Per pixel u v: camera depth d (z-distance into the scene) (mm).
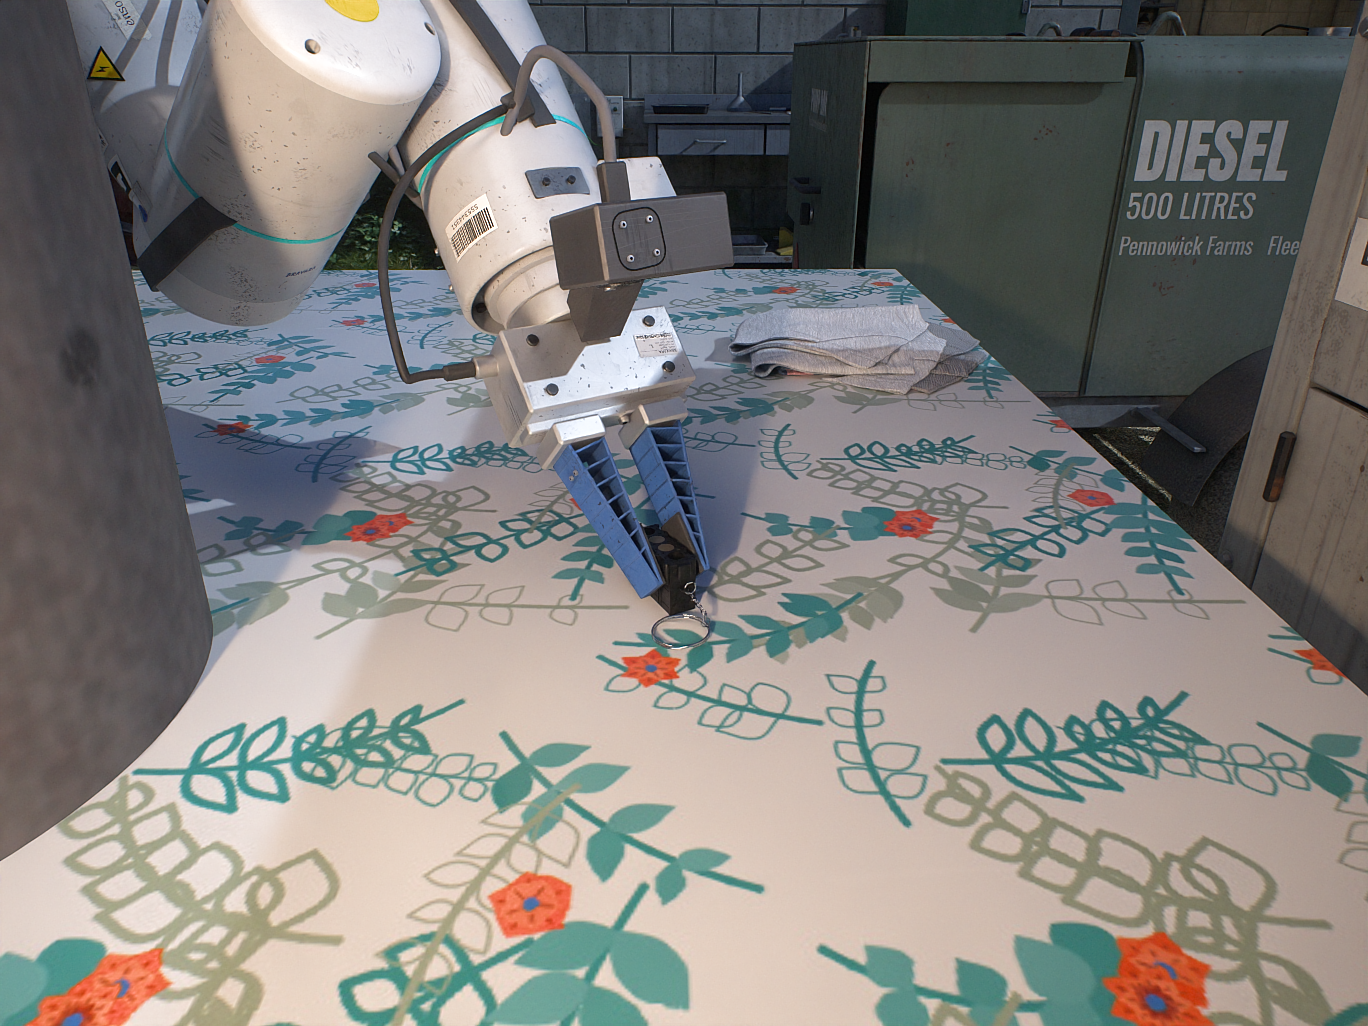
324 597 486
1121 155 1802
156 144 508
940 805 352
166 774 366
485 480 620
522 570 512
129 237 4785
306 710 402
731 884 318
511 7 513
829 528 558
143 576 373
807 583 500
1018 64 1717
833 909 309
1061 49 1708
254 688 416
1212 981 285
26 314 308
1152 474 1950
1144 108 1769
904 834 339
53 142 320
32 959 291
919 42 1697
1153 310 1928
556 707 404
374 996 280
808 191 2162
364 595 488
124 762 367
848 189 1857
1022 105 1760
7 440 305
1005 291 1903
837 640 451
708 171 5327
